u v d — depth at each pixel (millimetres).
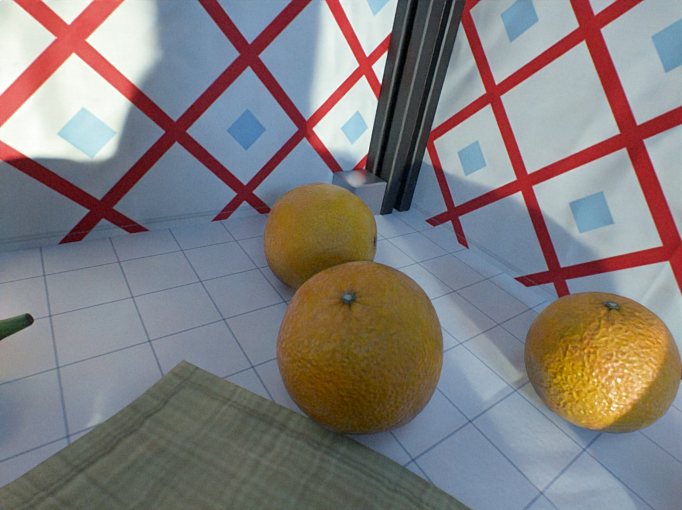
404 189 400
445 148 367
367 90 358
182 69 264
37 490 131
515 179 317
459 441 194
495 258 347
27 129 234
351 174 383
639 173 249
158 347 213
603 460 198
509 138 315
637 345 178
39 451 159
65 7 216
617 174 259
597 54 255
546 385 200
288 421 187
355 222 238
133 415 174
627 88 246
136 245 289
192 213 322
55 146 246
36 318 217
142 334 219
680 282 243
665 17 225
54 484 136
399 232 375
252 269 287
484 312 288
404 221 397
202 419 181
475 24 319
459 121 349
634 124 247
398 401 152
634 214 256
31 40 215
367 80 353
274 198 361
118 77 246
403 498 165
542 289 317
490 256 350
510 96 307
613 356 178
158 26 245
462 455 188
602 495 182
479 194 347
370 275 166
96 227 284
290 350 159
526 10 285
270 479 163
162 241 299
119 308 233
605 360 179
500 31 304
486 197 342
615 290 274
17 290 232
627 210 259
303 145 349
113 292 244
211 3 254
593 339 183
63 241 277
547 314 209
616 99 252
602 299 199
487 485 177
